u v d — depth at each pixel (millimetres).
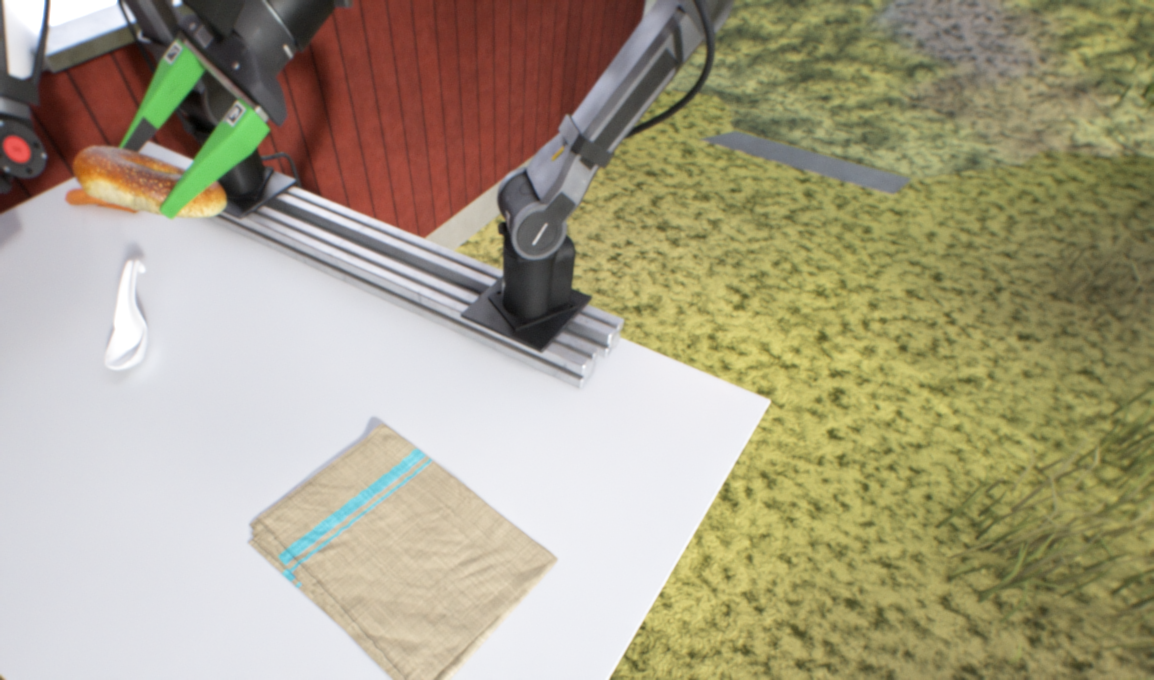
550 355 698
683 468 646
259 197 879
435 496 628
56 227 928
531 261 641
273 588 578
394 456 657
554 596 567
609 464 651
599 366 734
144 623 561
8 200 1042
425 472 644
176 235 911
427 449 668
